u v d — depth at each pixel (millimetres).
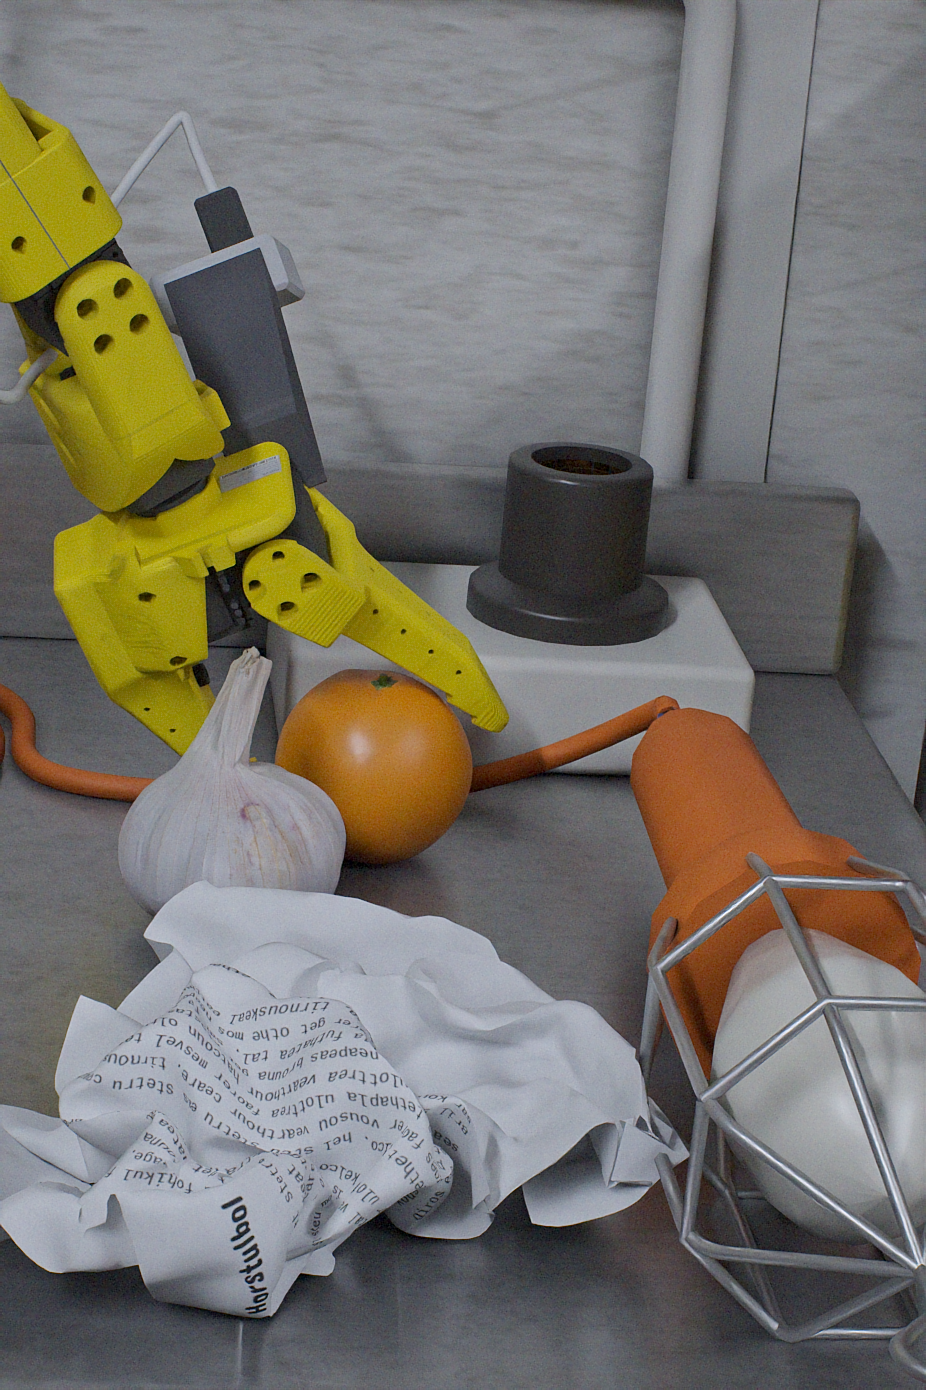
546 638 962
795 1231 716
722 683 955
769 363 1062
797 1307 685
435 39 1016
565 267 1046
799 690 1052
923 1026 679
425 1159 669
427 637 863
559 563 963
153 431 805
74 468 853
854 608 1097
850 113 1038
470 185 1033
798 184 1044
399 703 868
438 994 728
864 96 1036
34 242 774
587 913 870
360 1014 723
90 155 1016
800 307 1059
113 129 1014
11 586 1025
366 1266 686
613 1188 700
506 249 1042
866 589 1095
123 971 811
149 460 808
